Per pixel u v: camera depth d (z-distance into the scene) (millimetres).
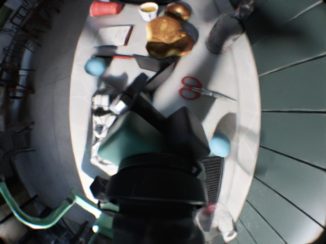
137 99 66
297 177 95
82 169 323
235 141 326
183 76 307
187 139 55
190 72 307
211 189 329
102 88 277
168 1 275
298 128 111
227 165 332
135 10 281
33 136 1202
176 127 64
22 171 1257
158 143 58
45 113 1183
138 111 60
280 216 97
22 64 1030
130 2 271
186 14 266
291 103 127
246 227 191
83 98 304
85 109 307
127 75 303
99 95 264
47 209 1227
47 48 1073
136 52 298
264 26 133
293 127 125
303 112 98
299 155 103
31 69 1083
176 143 58
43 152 1231
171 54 272
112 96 267
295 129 119
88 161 321
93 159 320
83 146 316
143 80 108
